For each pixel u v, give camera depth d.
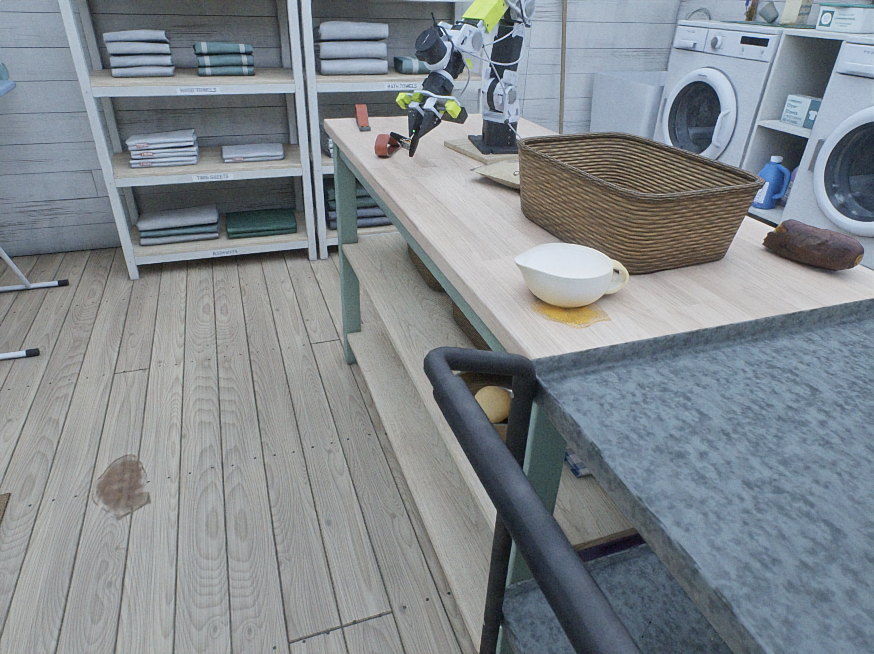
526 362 0.538
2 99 2.653
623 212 0.844
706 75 2.646
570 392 0.582
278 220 3.031
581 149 1.151
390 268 1.831
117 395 2.032
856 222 2.086
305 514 1.605
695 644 0.742
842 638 0.367
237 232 2.931
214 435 1.870
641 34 3.538
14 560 1.452
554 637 0.744
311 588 1.410
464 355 0.509
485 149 1.469
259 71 2.807
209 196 3.163
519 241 1.003
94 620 1.324
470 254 0.947
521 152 1.056
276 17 2.854
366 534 1.553
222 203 3.204
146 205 3.079
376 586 1.420
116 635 1.297
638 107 3.139
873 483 0.485
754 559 0.416
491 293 0.829
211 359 2.241
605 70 3.576
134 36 2.448
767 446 0.521
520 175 1.092
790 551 0.423
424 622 1.344
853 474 0.494
